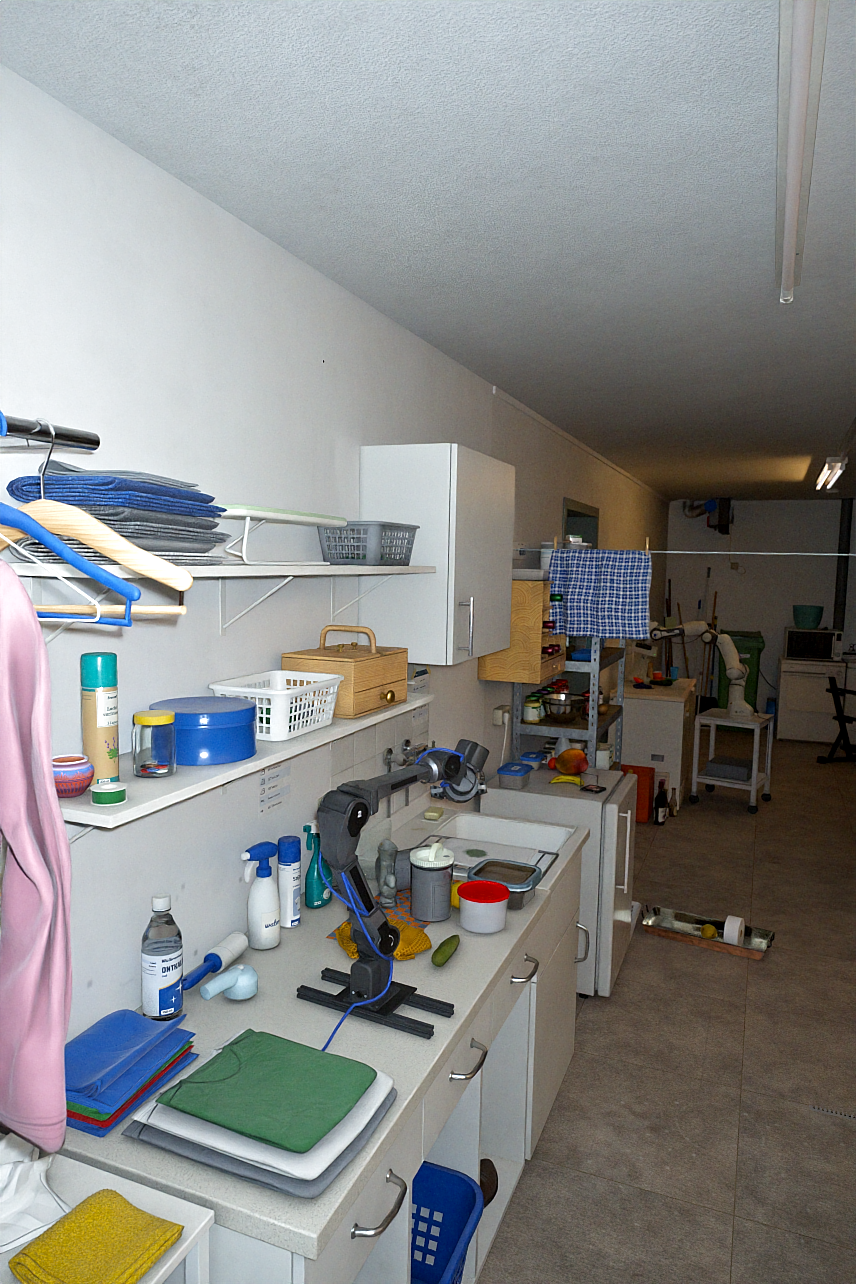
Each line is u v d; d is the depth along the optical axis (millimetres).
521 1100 2394
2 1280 1049
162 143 1521
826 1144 2659
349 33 1192
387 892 2167
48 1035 772
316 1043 1575
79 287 1449
